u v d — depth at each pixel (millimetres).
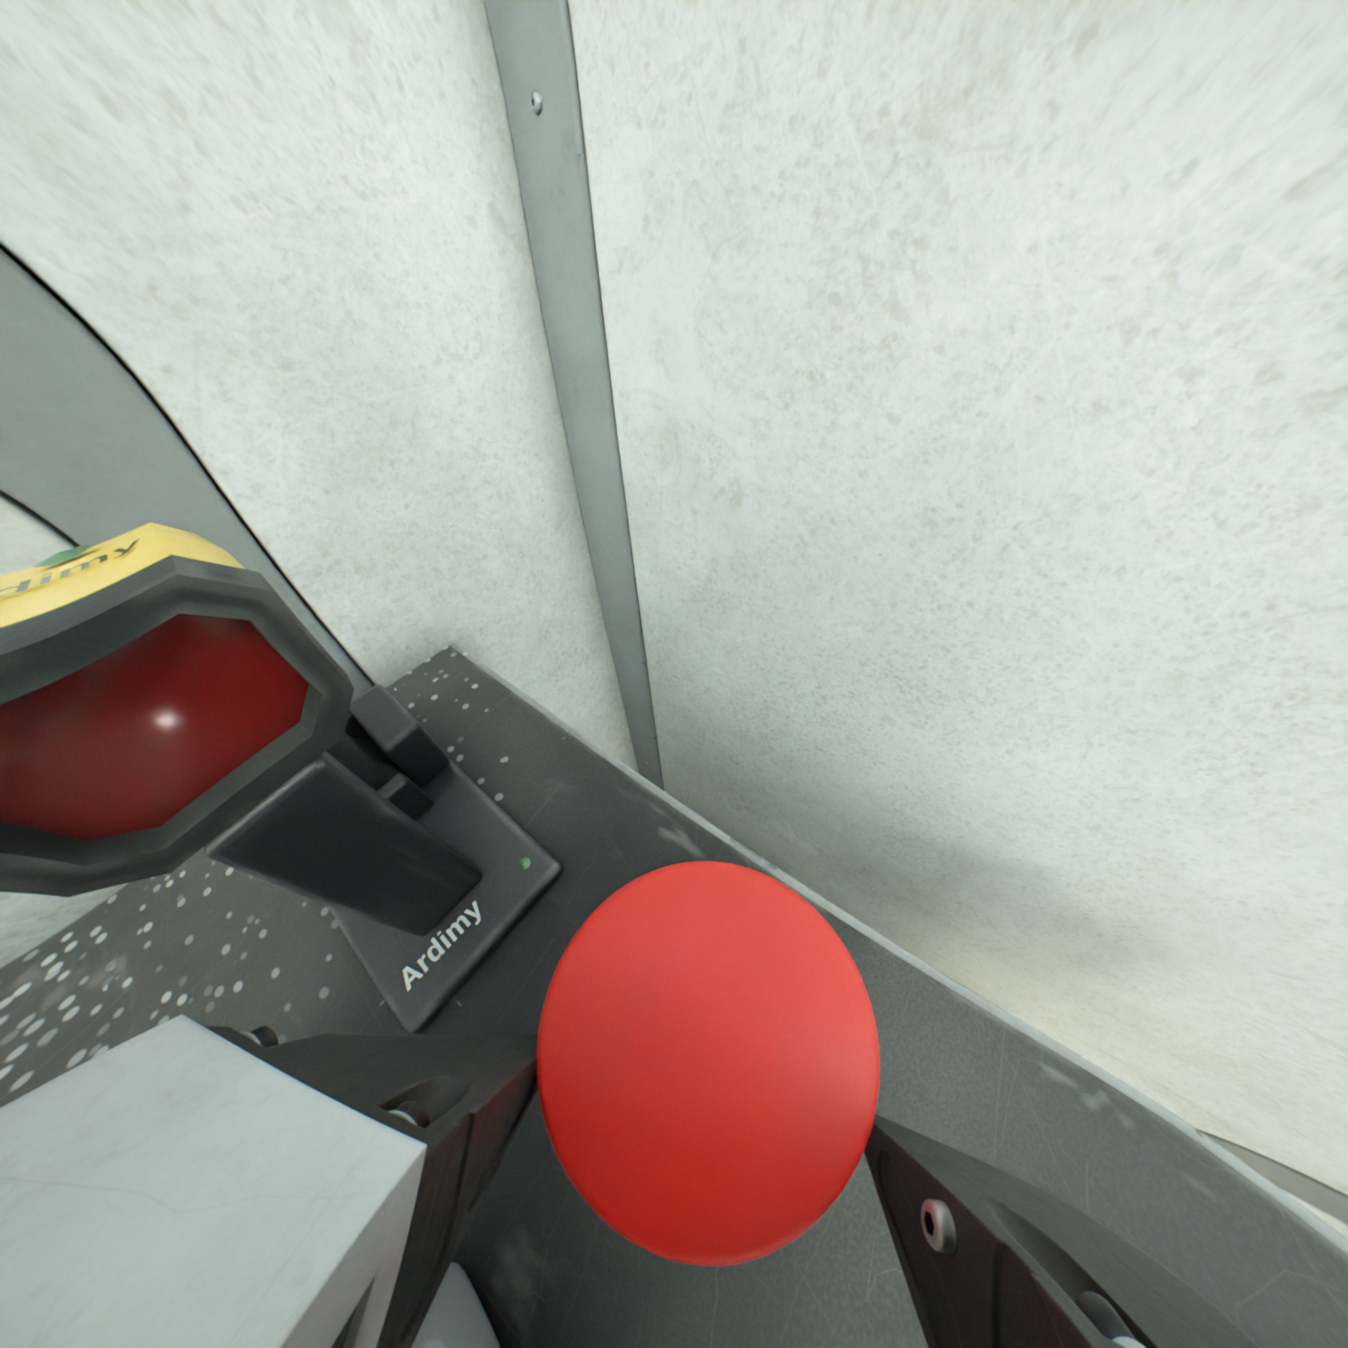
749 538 275
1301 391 95
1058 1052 135
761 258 165
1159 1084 365
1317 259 85
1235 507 118
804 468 221
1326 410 95
